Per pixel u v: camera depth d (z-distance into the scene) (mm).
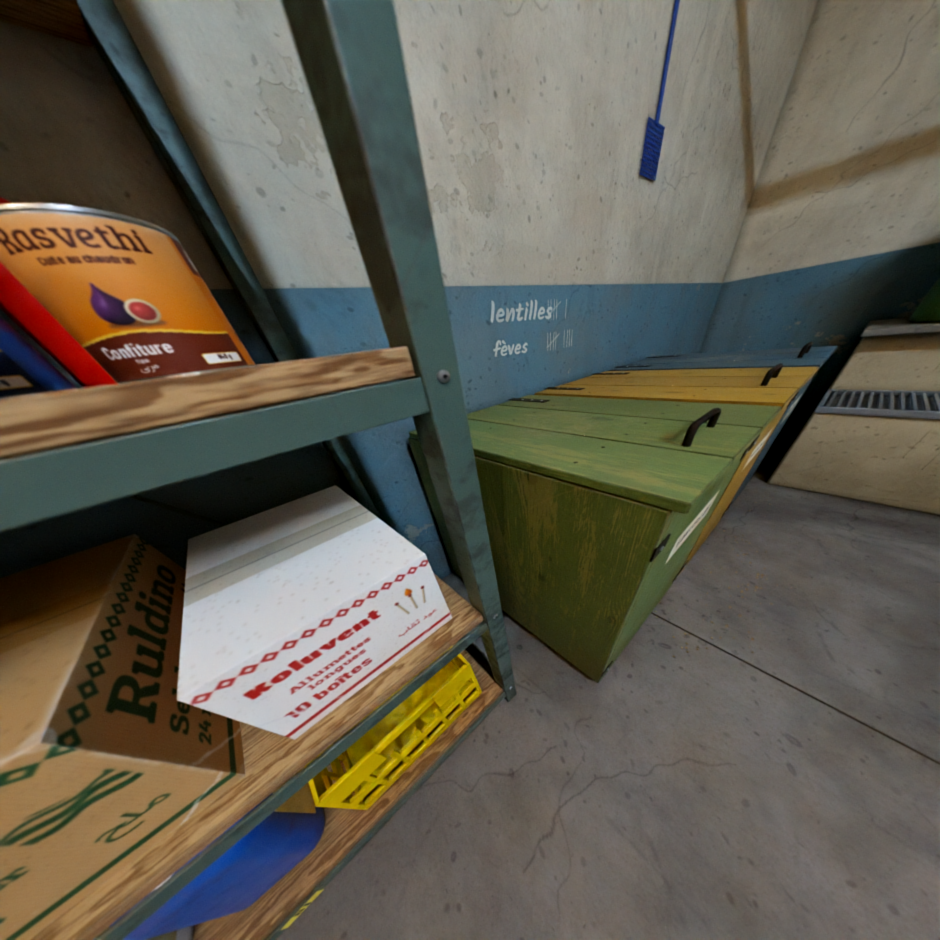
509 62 481
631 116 683
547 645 733
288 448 139
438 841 466
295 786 259
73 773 162
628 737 552
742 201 1231
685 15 660
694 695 598
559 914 394
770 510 1091
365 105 107
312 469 555
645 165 771
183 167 301
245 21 311
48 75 261
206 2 293
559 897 406
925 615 681
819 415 1028
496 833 466
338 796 365
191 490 450
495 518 537
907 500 988
